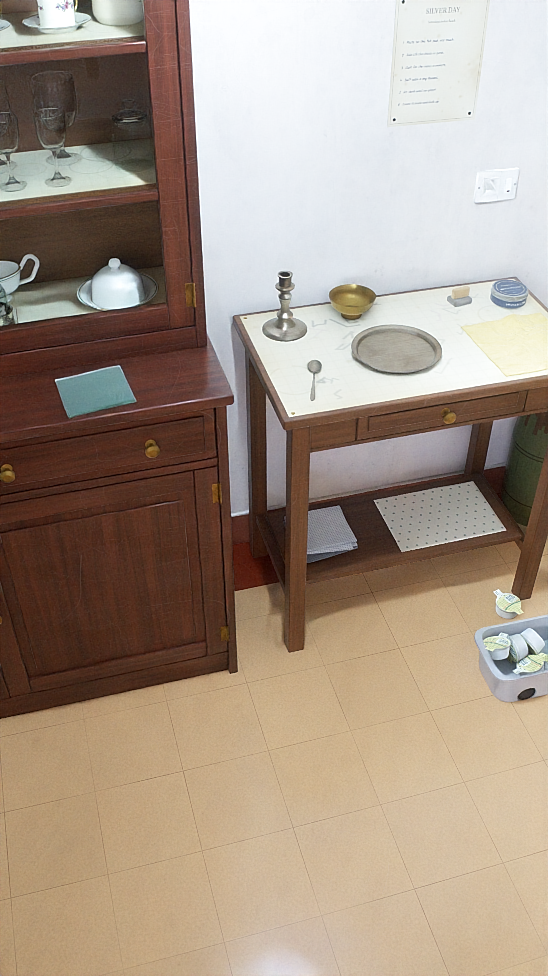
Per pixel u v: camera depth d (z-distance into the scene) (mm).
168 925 1802
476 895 1847
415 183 2068
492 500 2499
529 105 2017
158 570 1983
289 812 1993
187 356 1812
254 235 2043
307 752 2110
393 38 1840
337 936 1785
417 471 2665
